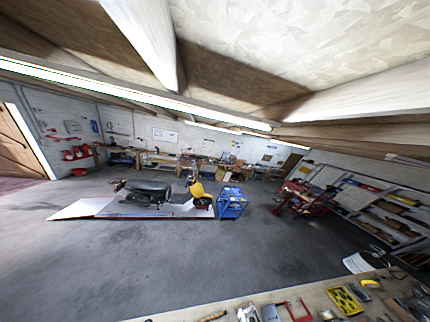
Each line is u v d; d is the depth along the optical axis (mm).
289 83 420
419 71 231
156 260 1385
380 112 275
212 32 271
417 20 175
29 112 1811
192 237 1768
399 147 876
